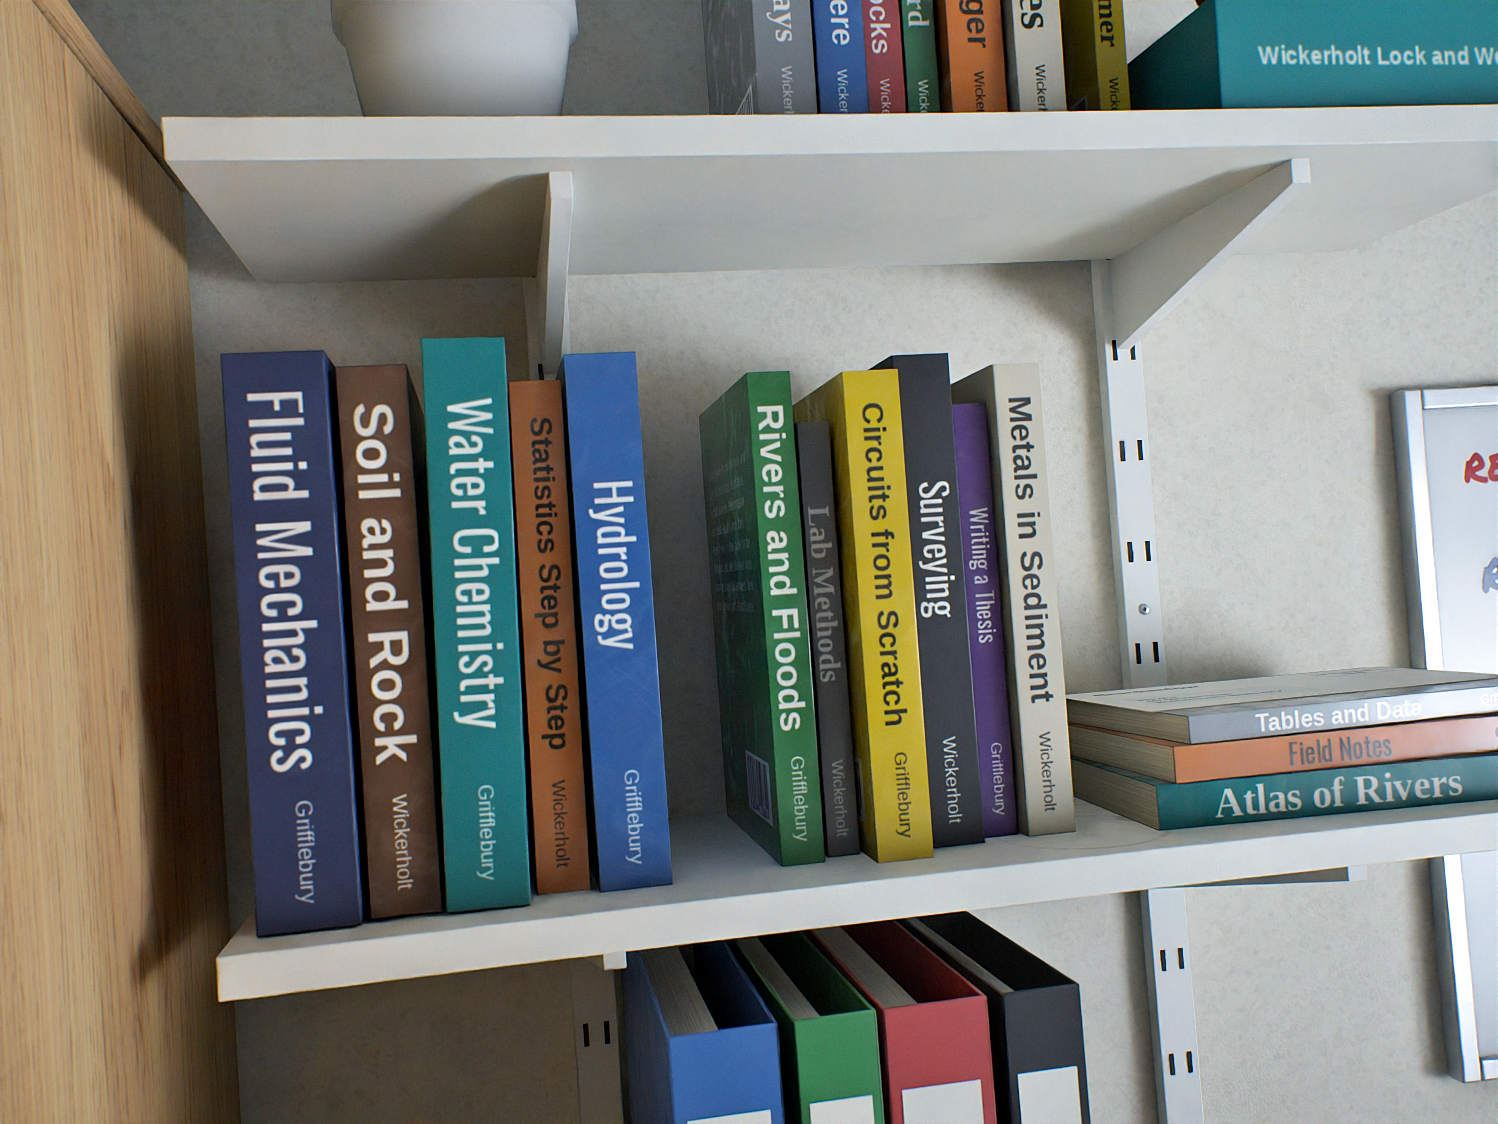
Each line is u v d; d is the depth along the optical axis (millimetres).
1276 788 669
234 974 548
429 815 593
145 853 587
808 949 660
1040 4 684
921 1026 555
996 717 675
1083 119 626
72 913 487
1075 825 672
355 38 648
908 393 660
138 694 592
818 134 603
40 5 522
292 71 787
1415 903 898
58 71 541
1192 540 878
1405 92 676
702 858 672
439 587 591
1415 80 677
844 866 630
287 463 579
